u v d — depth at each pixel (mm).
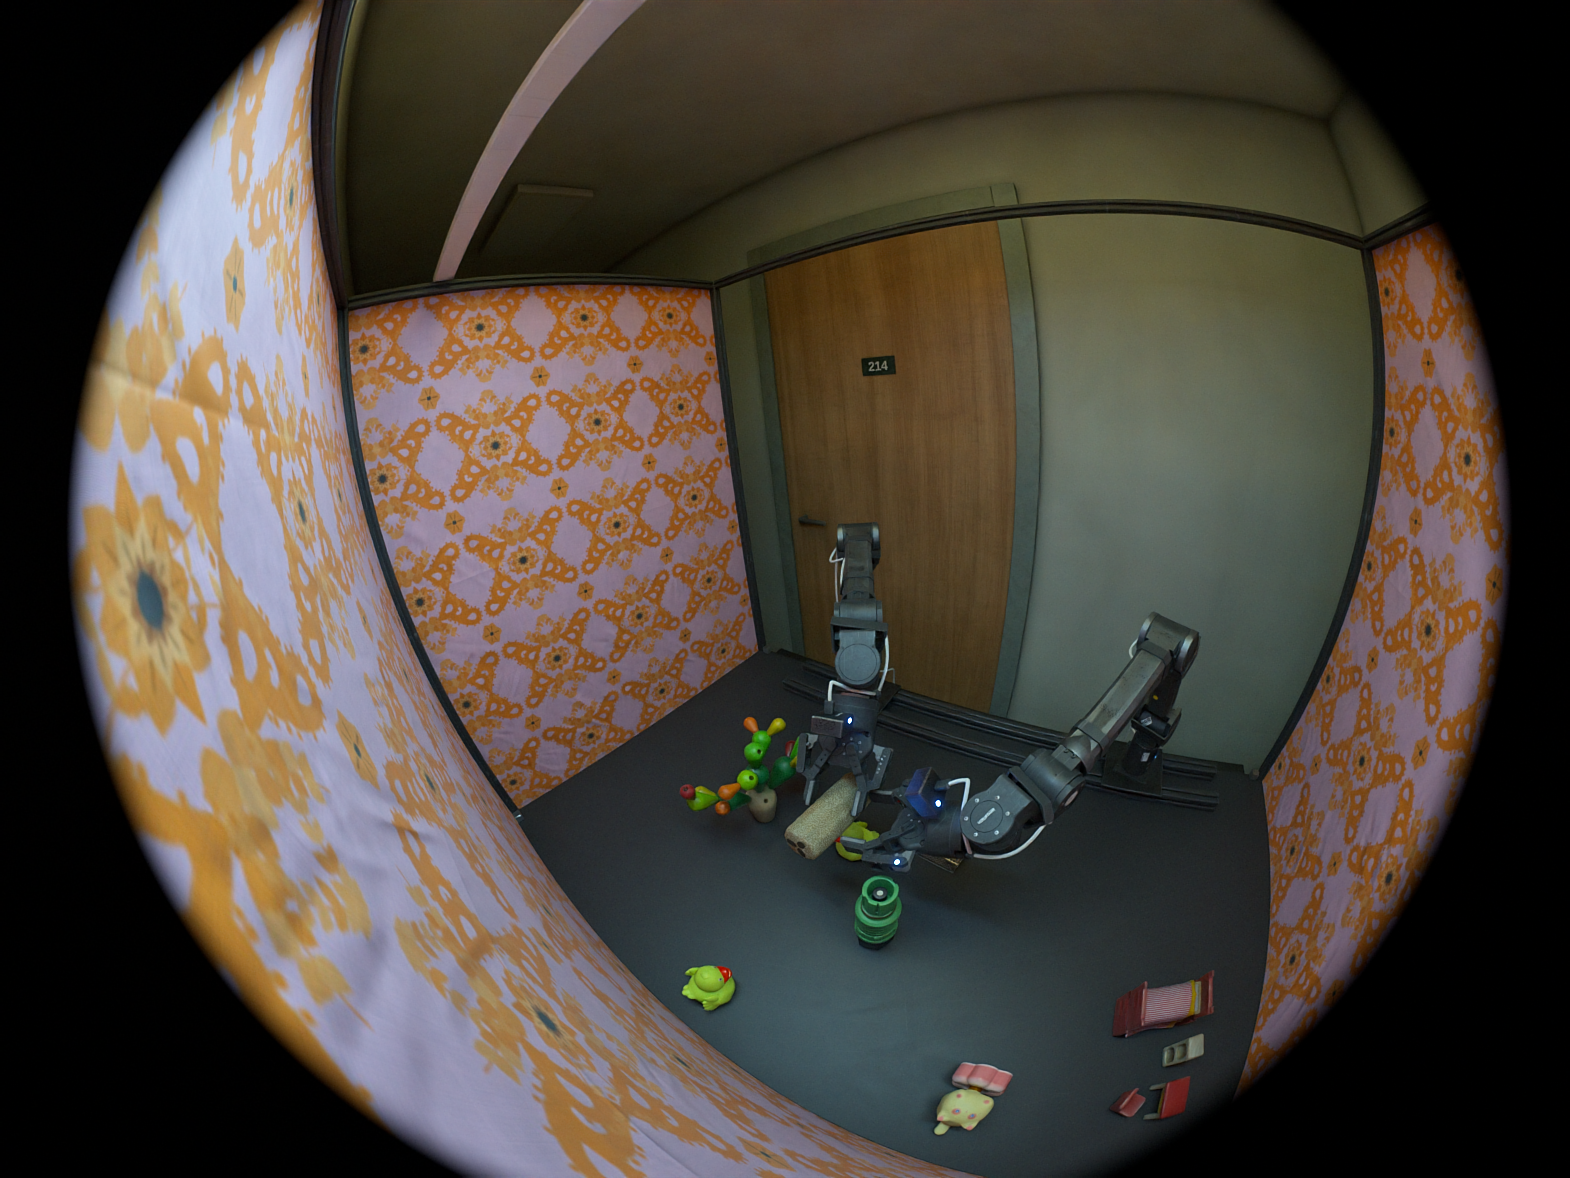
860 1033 302
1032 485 1112
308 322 186
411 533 545
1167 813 492
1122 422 910
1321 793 214
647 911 517
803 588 1844
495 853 279
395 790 139
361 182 494
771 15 451
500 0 208
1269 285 482
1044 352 991
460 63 322
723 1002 351
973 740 805
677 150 1012
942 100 772
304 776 60
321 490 211
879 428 1386
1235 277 548
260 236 57
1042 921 407
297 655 94
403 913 65
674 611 1036
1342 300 314
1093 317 866
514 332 638
